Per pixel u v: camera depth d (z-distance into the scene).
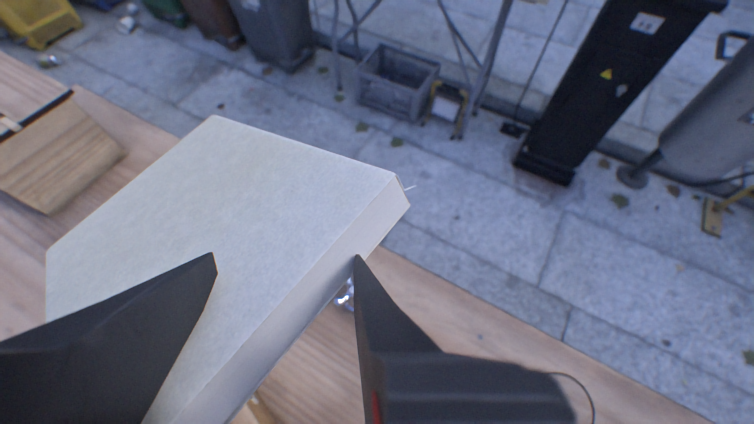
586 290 1.423
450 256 1.500
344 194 0.130
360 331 0.094
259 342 0.108
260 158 0.180
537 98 1.860
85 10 2.468
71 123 0.582
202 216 0.165
